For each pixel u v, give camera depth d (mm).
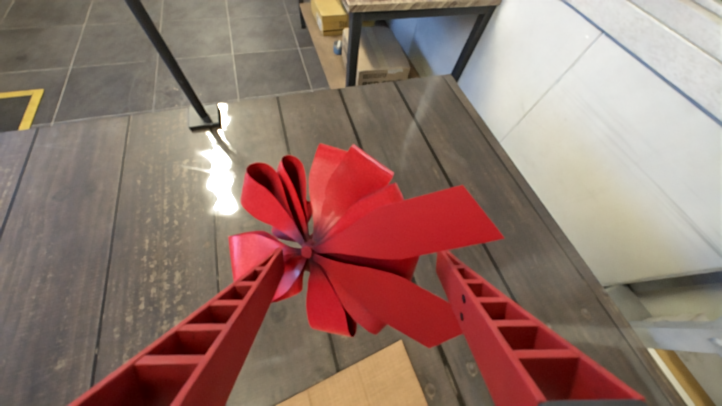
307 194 489
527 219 520
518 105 1063
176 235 423
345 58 1615
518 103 1061
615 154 781
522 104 1044
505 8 1021
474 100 1297
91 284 374
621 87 732
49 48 1713
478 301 110
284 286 176
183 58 1818
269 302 136
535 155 1039
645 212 743
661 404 384
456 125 633
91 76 1634
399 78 1484
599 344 416
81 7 1968
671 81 628
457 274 130
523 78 1014
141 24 369
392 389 352
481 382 371
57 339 339
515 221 514
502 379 87
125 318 359
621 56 717
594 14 743
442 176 549
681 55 603
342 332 164
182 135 523
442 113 649
